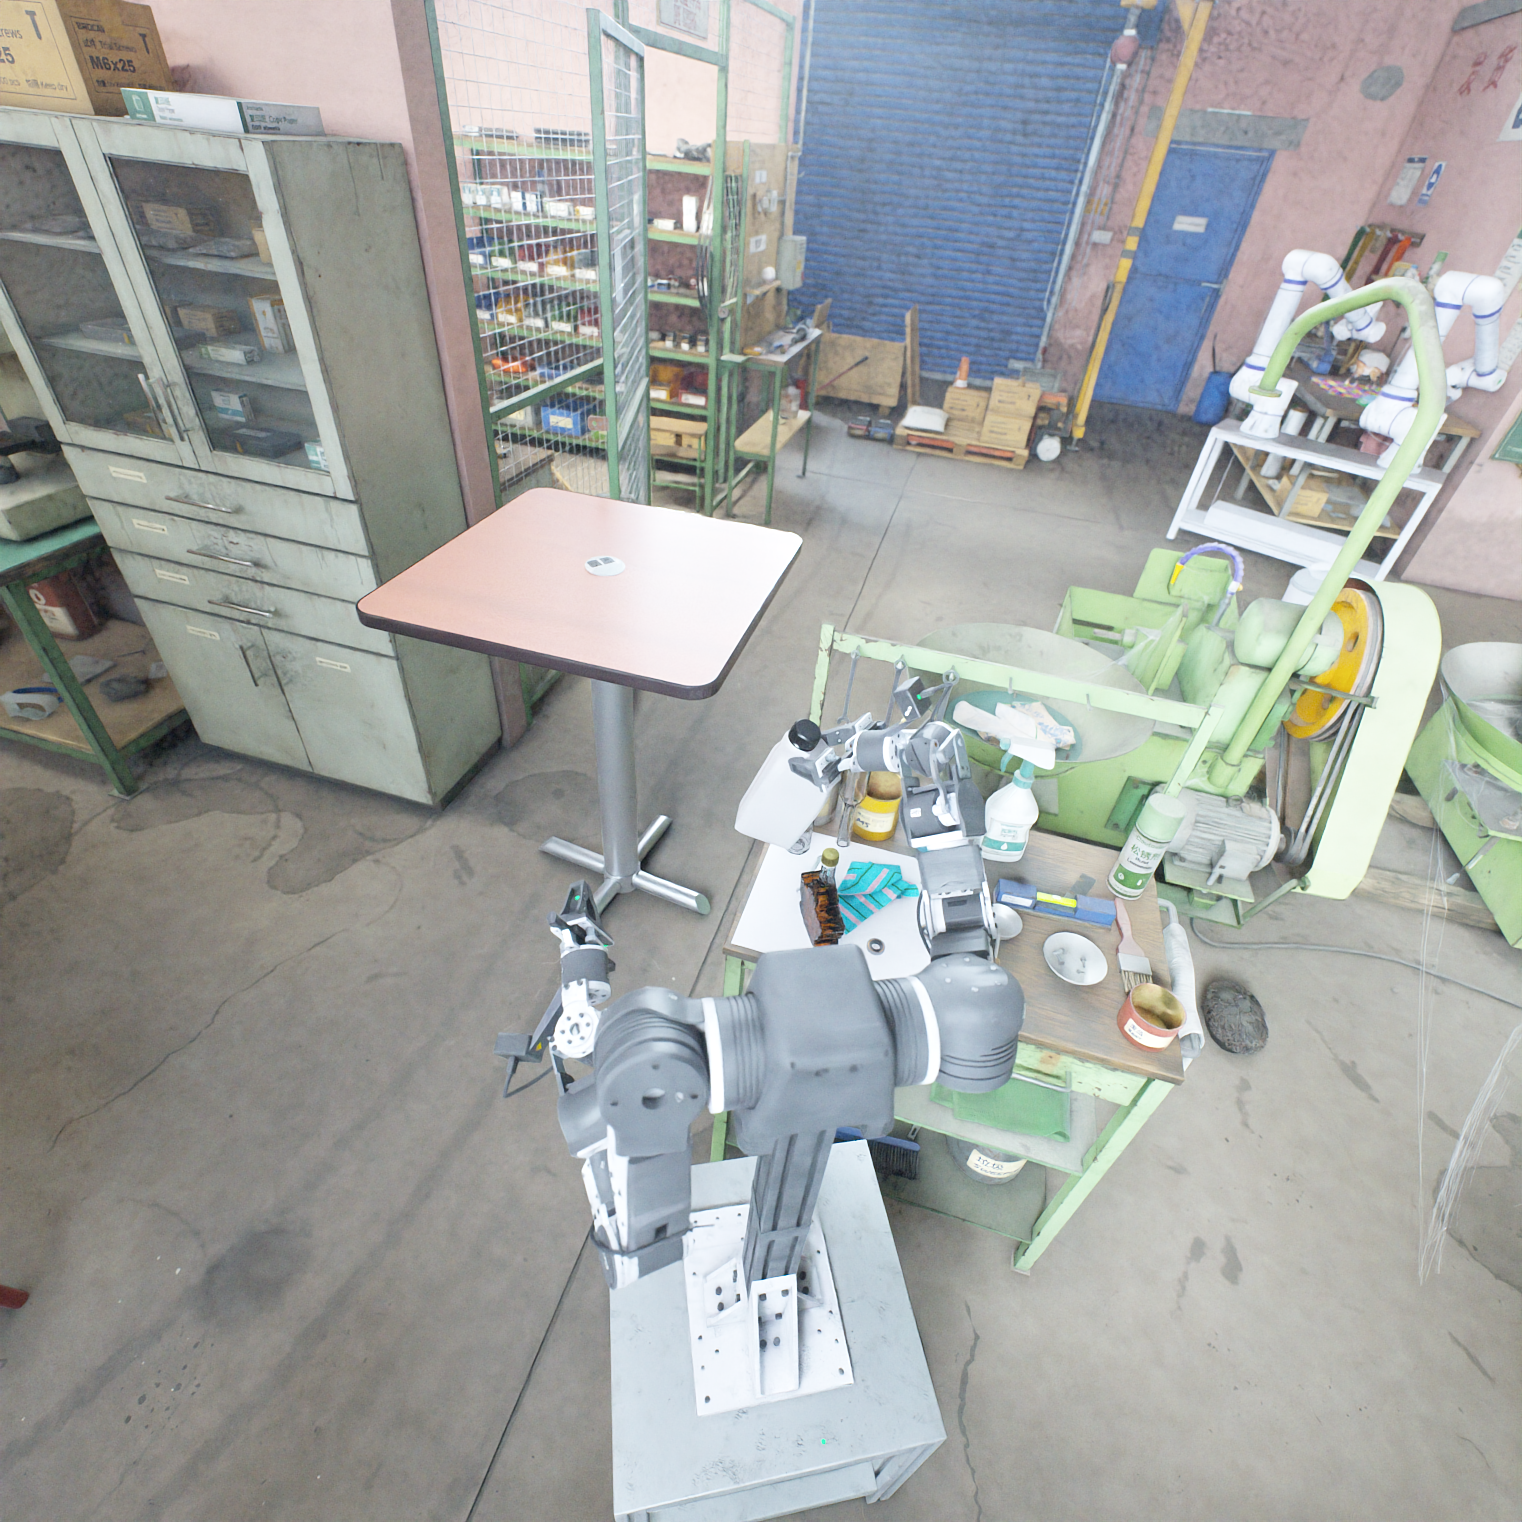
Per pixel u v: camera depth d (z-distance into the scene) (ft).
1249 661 6.867
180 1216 5.238
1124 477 19.373
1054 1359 5.003
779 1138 2.557
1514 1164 6.268
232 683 7.853
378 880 7.604
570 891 3.236
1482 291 12.124
